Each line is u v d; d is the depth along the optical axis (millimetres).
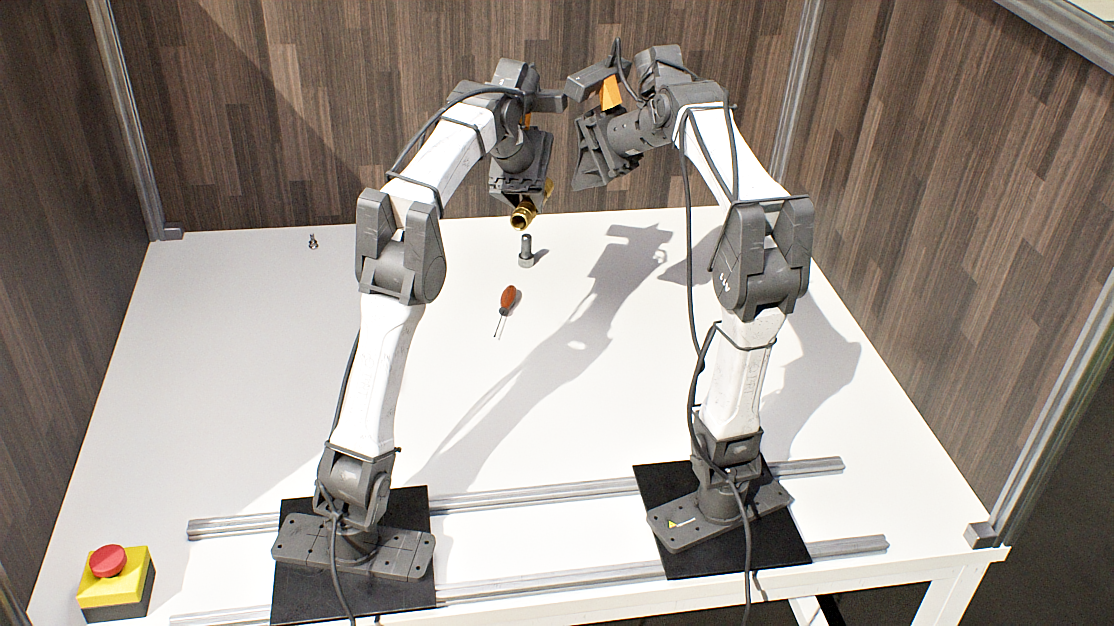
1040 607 2160
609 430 1401
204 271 1684
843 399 1483
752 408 1133
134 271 1640
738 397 1112
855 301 1651
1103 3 2241
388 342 1066
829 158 1714
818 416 1448
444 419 1404
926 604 1387
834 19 1659
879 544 1224
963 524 1285
